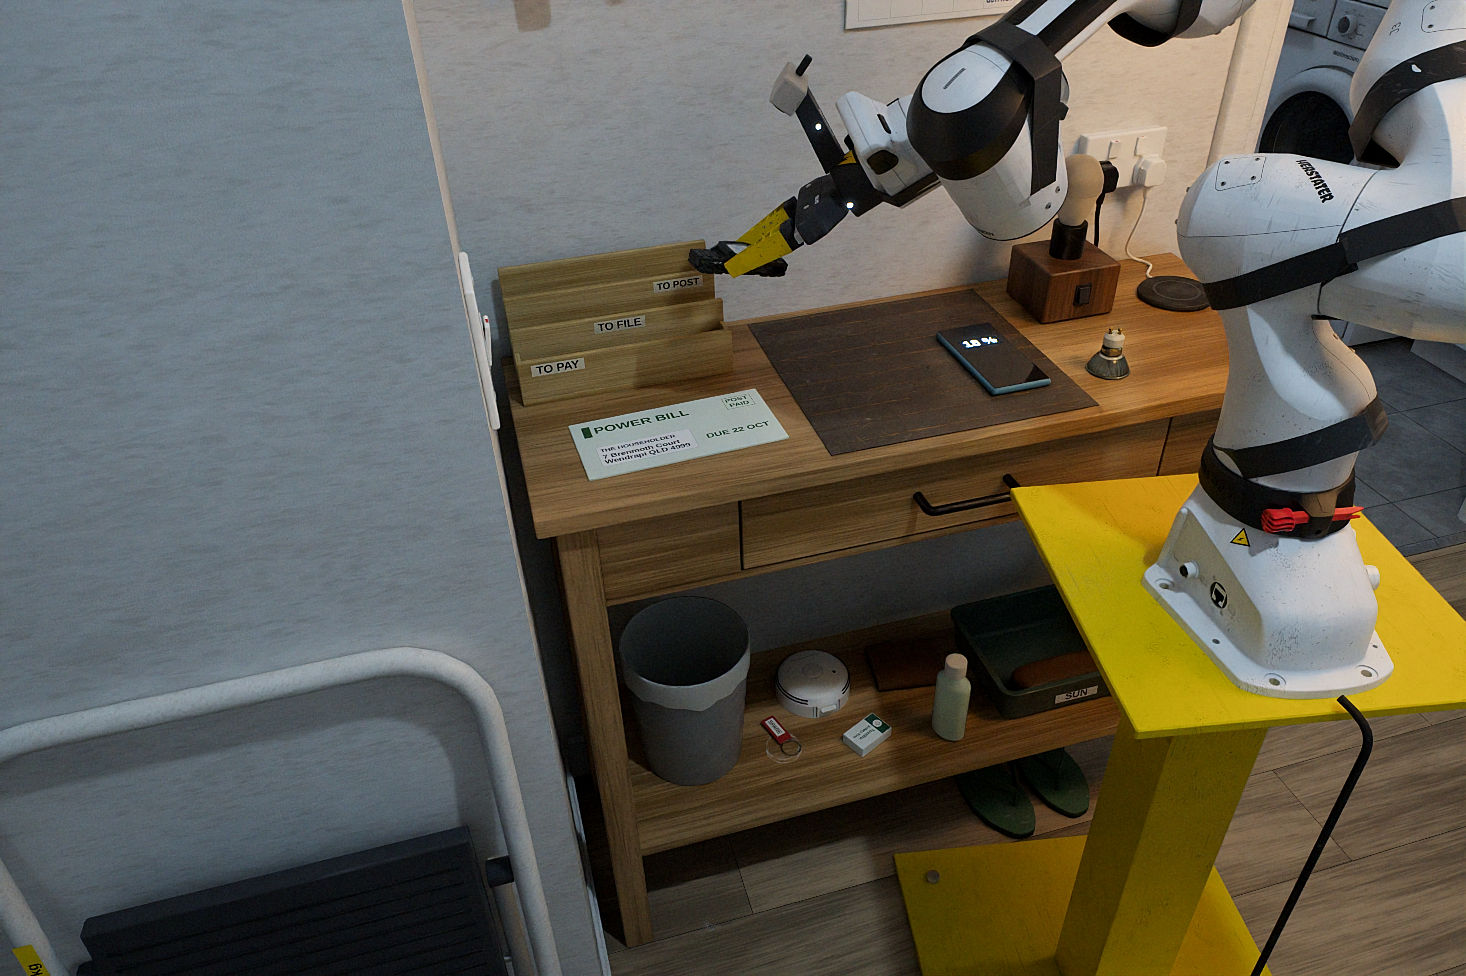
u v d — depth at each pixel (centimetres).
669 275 123.1
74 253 57.7
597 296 121.8
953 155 81.7
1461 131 72.3
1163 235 146.5
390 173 59.8
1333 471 84.8
